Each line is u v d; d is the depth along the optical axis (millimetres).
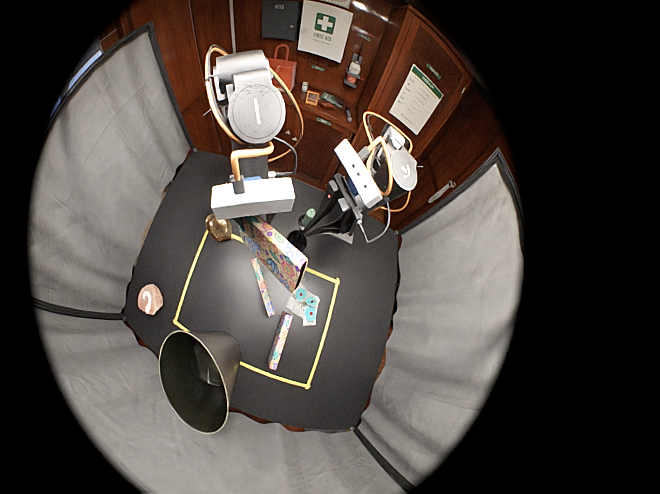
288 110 997
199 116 991
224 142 1545
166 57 395
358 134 919
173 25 248
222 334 479
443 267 356
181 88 664
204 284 599
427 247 468
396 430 218
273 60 859
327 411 460
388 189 178
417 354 338
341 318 590
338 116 929
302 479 165
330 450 294
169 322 537
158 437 140
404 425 198
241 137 123
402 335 487
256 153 122
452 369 143
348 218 241
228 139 1599
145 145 472
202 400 318
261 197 148
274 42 751
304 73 958
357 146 1010
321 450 297
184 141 733
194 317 557
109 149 279
